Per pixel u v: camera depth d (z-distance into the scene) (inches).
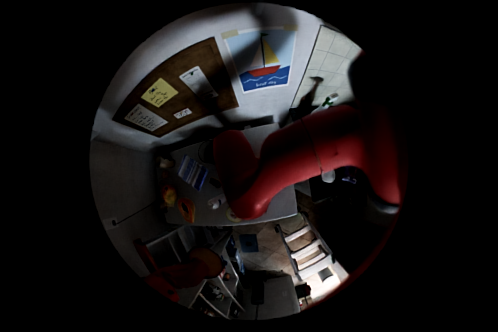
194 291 11.56
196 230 42.91
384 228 13.62
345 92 14.73
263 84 14.37
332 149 4.46
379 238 14.25
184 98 12.88
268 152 6.68
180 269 5.11
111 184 11.15
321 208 50.59
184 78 9.27
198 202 24.87
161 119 15.16
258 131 25.02
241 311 17.71
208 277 6.60
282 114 25.96
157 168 27.75
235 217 20.89
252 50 7.89
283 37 5.91
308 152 5.19
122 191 14.43
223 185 9.72
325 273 32.44
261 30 5.14
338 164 4.80
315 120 4.99
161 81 7.93
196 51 6.24
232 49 7.39
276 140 6.50
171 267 5.65
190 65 7.79
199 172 24.87
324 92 16.03
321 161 5.01
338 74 10.12
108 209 8.11
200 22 3.06
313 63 9.20
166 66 6.35
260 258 50.85
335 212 48.75
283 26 4.39
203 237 45.77
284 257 49.11
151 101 10.04
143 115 11.62
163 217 27.28
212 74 10.31
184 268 5.26
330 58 7.38
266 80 13.49
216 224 23.76
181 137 26.09
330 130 4.34
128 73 3.79
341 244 43.82
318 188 19.82
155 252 16.64
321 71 10.48
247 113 23.03
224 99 16.17
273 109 22.95
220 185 23.39
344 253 37.78
